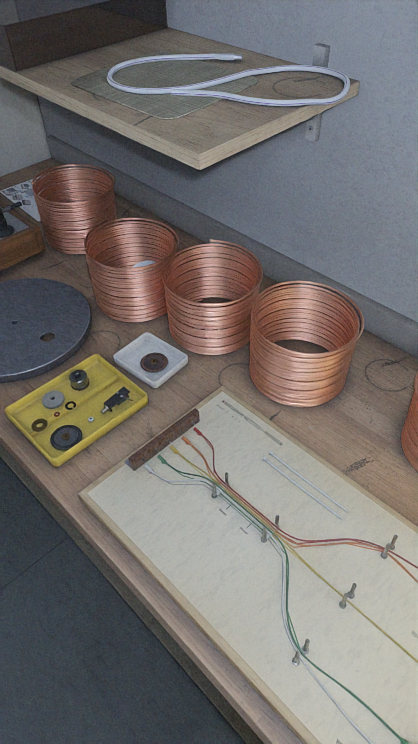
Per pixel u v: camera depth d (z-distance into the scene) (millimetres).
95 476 844
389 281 984
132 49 949
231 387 967
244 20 926
